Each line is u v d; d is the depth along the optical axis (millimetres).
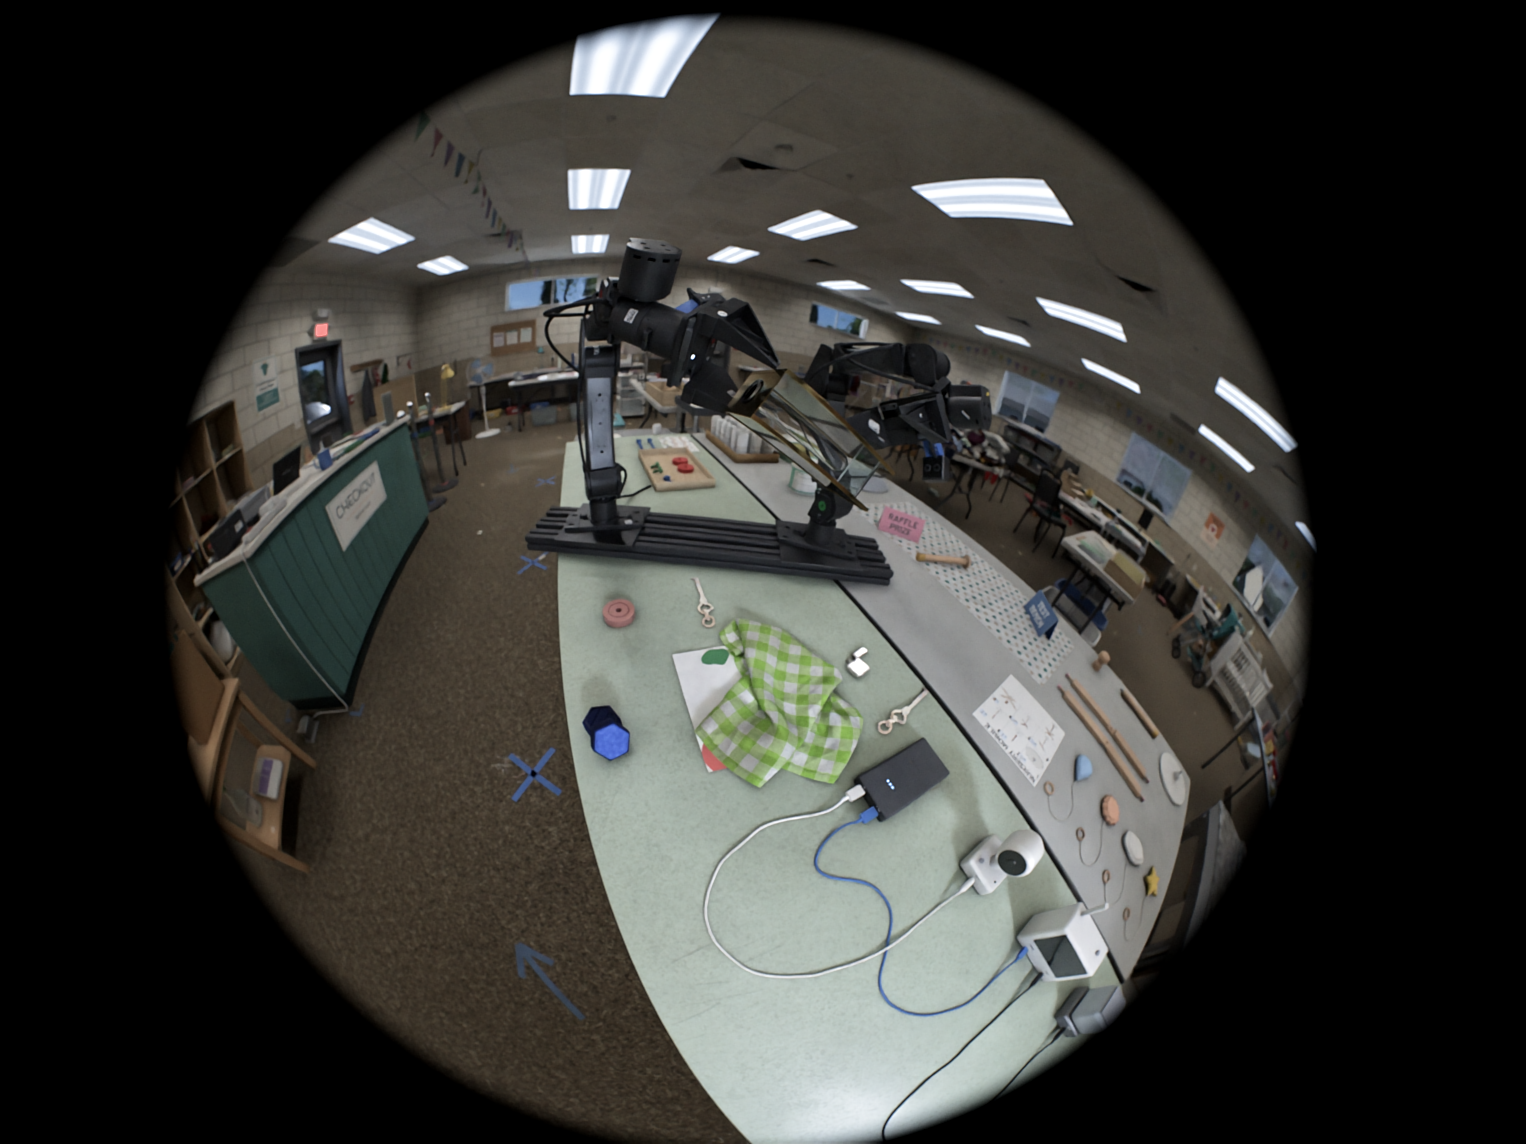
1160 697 1411
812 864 334
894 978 198
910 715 525
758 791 411
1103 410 3666
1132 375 2129
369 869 424
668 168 1388
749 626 614
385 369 2629
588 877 740
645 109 564
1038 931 173
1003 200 819
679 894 291
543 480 2749
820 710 503
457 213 1174
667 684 529
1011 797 398
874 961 222
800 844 355
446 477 2741
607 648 566
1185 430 1987
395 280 1981
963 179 811
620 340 347
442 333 3689
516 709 1145
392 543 1454
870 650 637
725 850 343
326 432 1837
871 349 474
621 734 411
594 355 528
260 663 456
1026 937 182
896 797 388
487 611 1503
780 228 2751
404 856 545
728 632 624
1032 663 645
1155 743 415
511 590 1647
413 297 2778
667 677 539
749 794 406
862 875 320
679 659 566
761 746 443
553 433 3940
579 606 632
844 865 332
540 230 2344
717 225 2839
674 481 1057
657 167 1355
